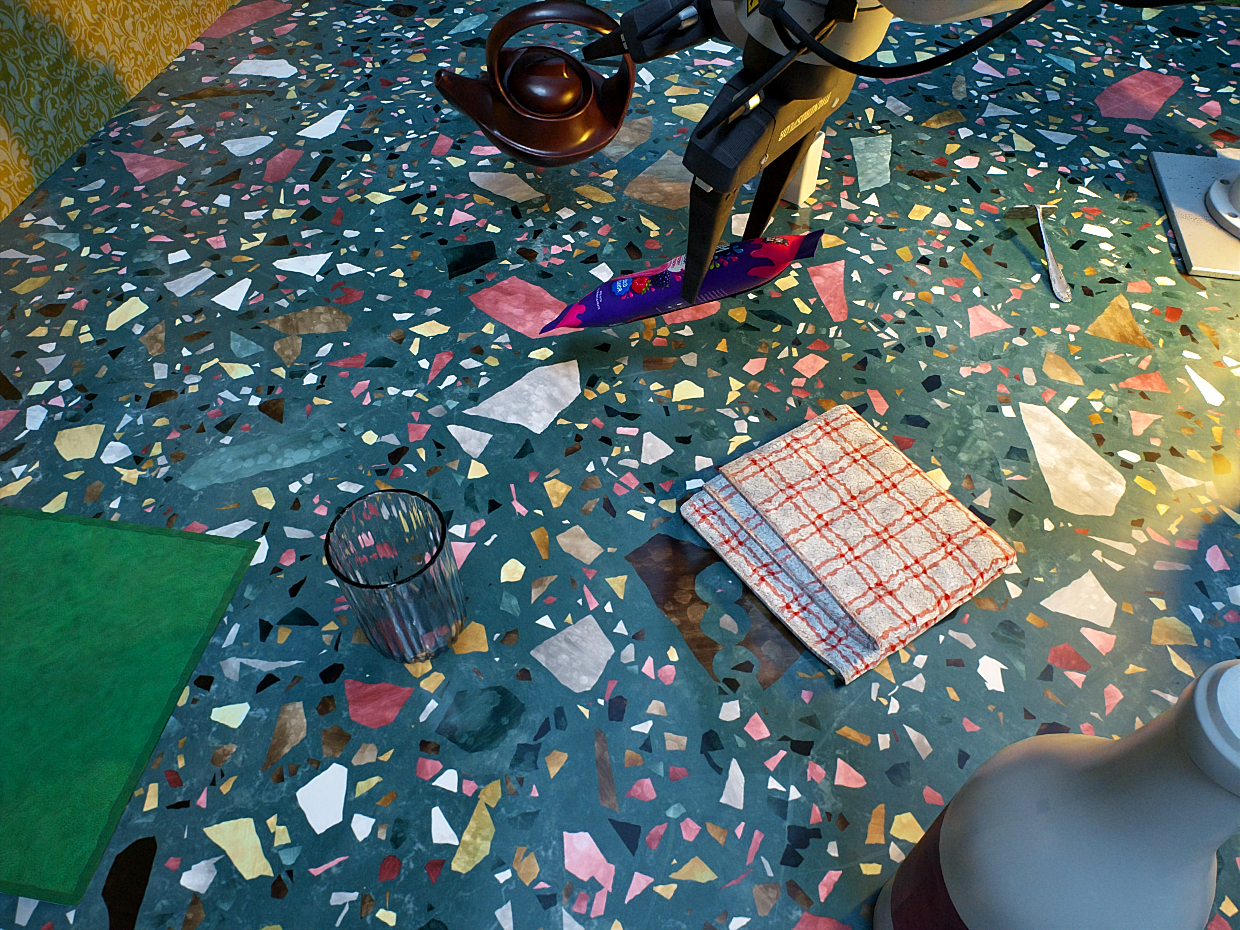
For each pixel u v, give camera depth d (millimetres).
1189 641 535
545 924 440
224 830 471
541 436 647
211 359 702
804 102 444
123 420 661
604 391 675
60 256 790
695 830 468
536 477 622
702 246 511
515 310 736
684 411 661
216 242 800
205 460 635
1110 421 650
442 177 863
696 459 631
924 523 574
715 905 445
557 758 494
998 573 562
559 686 521
